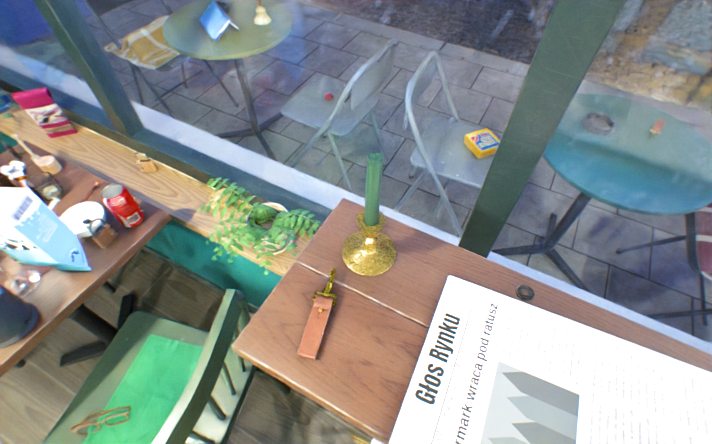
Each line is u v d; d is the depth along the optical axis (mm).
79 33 1059
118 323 1579
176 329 1153
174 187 1282
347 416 488
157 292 1716
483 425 474
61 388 1466
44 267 948
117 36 3079
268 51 2989
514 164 643
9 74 1538
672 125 1385
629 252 1905
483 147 1624
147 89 2652
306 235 1174
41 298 898
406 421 476
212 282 1671
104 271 945
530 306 574
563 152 1284
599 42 459
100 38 3054
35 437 1369
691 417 483
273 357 528
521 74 2867
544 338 543
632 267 1852
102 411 991
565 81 509
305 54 2972
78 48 1071
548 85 523
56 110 1345
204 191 1274
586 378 510
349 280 604
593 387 503
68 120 1395
